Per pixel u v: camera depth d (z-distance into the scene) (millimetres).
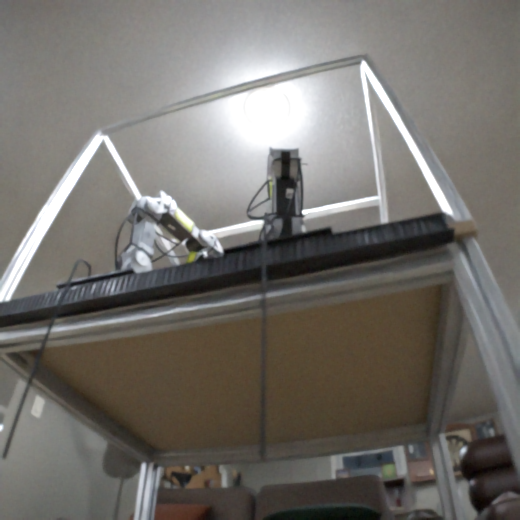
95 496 2211
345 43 1563
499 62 1576
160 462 1319
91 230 2300
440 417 1067
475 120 1793
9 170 1977
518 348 469
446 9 1432
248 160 1982
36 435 1913
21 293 2729
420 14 1457
